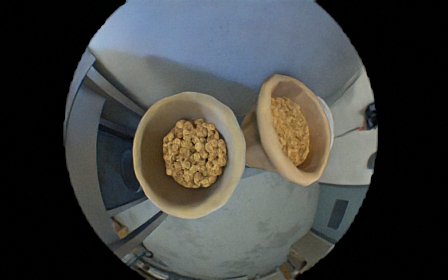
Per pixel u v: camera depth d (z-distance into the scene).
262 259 0.390
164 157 0.329
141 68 0.182
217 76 0.332
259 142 0.244
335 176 0.398
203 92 0.416
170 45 0.159
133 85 0.224
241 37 0.175
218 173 0.326
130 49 0.097
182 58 0.217
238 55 0.243
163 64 0.211
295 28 0.092
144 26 0.063
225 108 0.226
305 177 0.138
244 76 0.349
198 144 0.324
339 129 0.400
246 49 0.219
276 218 0.623
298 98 0.277
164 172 0.312
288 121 0.281
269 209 0.662
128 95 0.252
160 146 0.337
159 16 0.060
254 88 0.440
